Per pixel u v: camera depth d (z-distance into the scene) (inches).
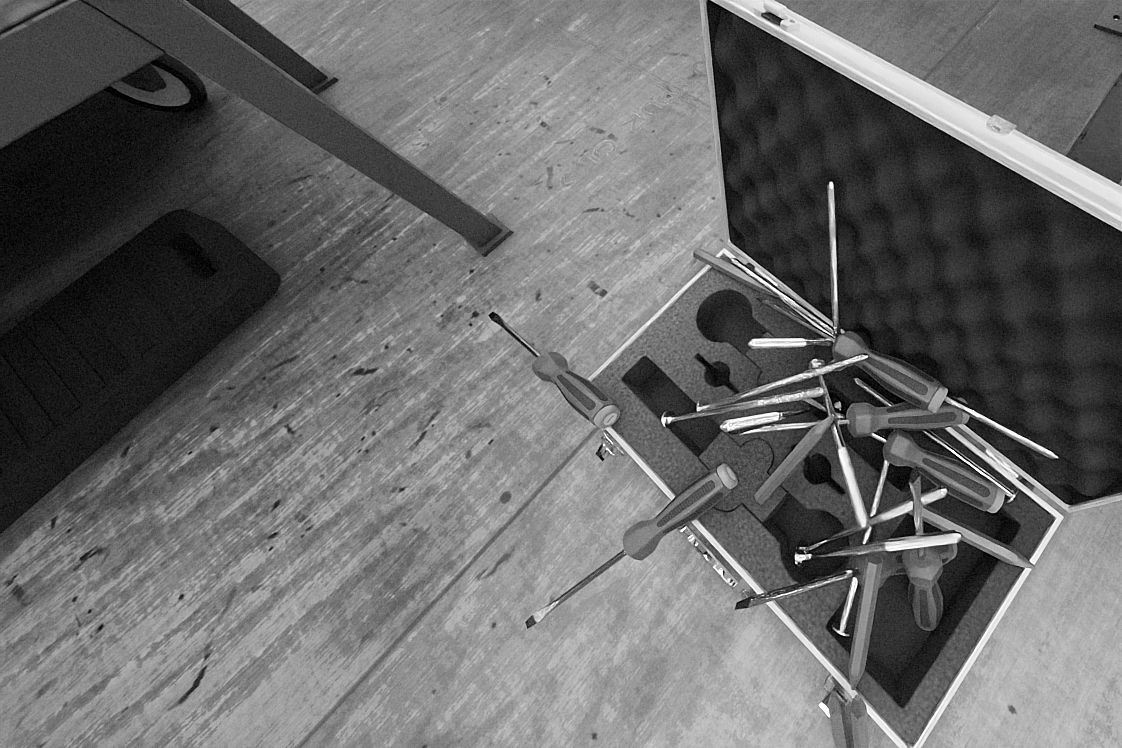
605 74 24.23
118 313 18.76
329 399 17.96
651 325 15.87
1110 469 11.14
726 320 17.50
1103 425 10.09
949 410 12.41
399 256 20.44
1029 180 7.41
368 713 13.87
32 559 16.27
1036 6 24.21
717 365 15.60
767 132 11.56
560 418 17.09
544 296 19.17
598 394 14.13
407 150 22.96
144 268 19.59
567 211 20.84
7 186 23.73
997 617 11.94
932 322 11.67
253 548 15.95
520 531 15.63
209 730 13.96
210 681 14.46
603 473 16.21
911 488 8.97
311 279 20.25
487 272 19.82
